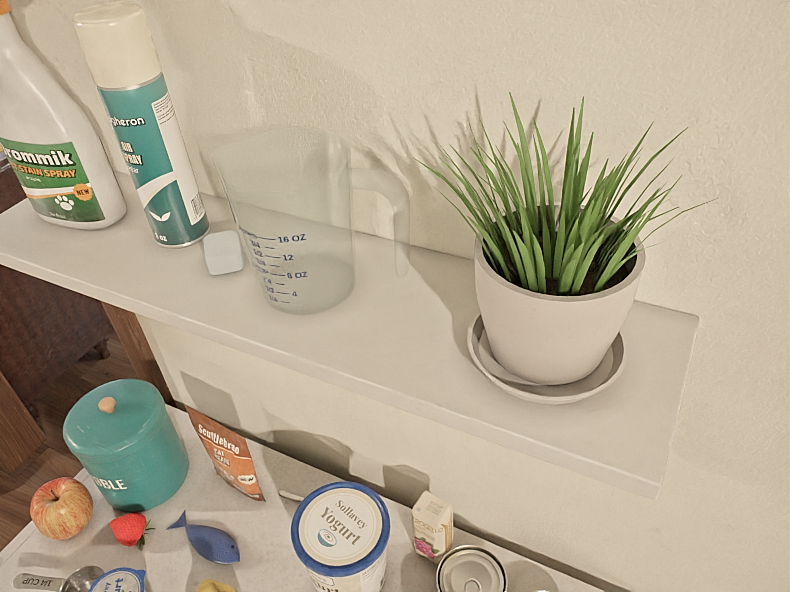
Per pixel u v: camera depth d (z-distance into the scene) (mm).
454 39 460
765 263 456
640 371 467
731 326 500
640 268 399
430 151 530
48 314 2081
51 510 842
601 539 760
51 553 867
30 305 2013
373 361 493
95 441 819
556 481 731
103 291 586
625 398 449
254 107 591
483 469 785
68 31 645
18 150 610
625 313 412
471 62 465
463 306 533
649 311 513
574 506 745
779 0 357
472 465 791
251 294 564
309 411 899
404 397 466
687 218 462
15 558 865
